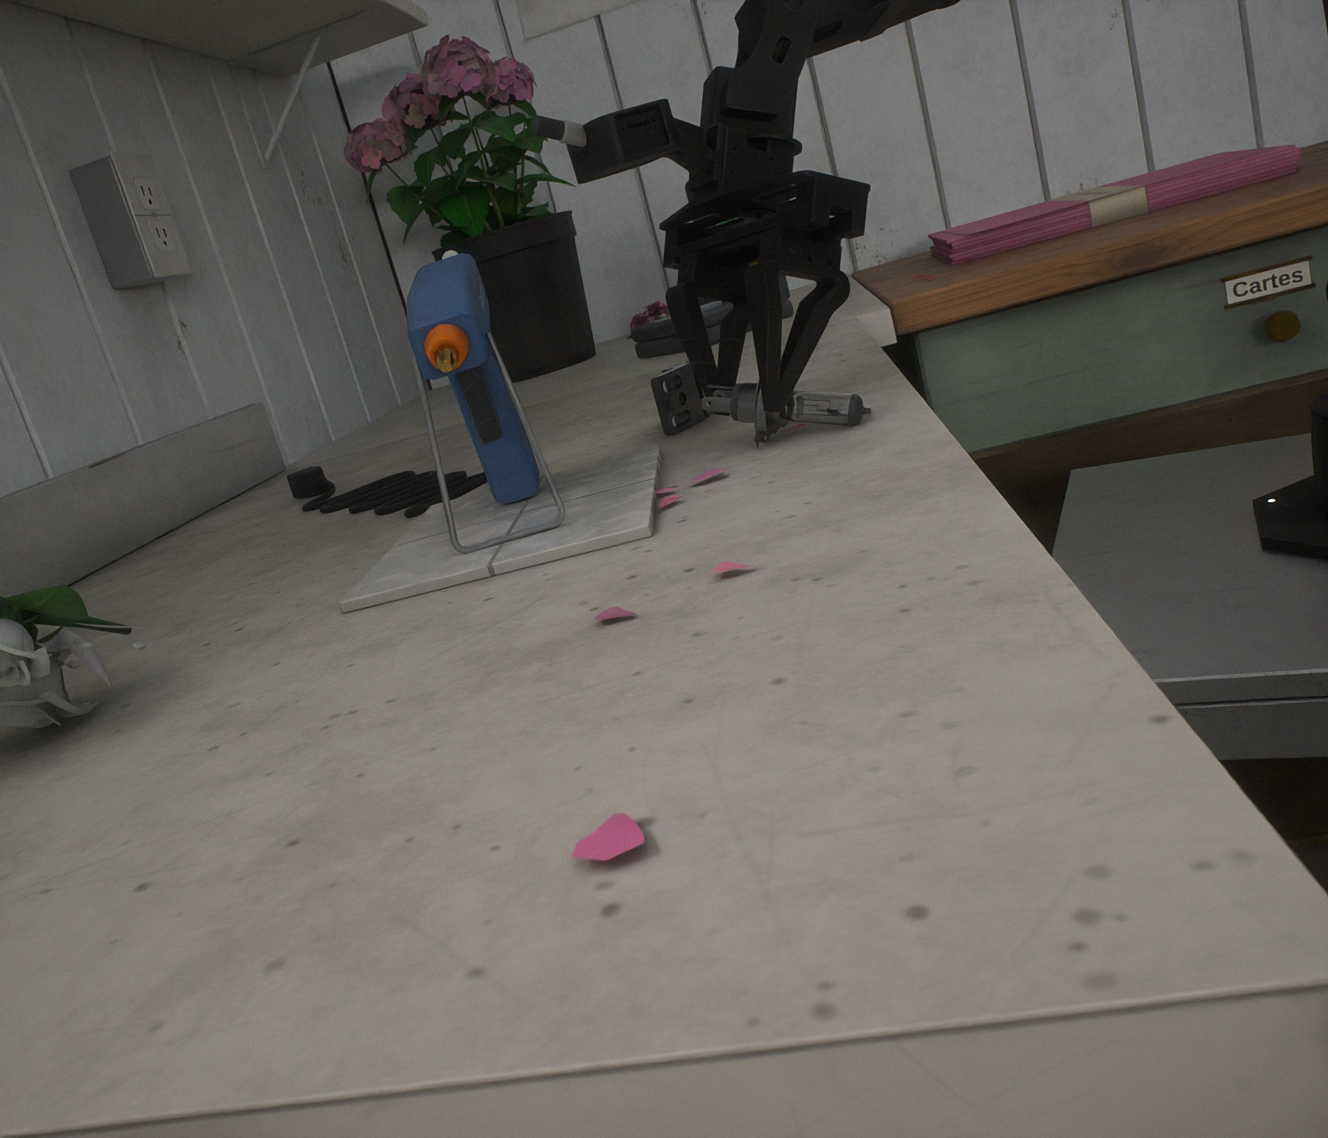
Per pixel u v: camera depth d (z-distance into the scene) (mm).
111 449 1003
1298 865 181
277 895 273
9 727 463
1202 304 1137
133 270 1049
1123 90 1579
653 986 198
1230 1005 162
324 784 333
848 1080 177
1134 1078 168
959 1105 175
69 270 1002
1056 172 1623
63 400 954
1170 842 196
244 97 1423
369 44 1529
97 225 1043
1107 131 1597
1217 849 191
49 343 953
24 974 271
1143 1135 171
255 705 429
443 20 1708
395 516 755
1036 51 1584
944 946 187
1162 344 1154
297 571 666
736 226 664
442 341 514
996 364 1187
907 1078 175
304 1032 215
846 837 226
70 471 942
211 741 402
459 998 211
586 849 245
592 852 243
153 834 333
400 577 543
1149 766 220
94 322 1025
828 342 986
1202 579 756
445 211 1485
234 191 1349
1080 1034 168
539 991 206
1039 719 250
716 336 1244
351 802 314
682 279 665
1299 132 1557
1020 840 209
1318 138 1555
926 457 502
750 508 503
